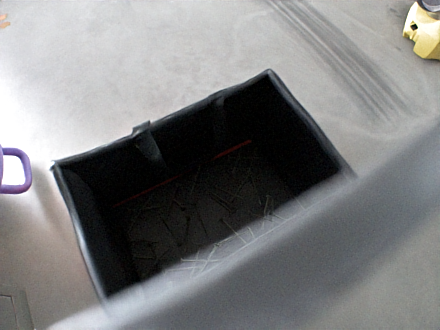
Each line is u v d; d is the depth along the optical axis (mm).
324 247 65
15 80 826
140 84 809
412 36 888
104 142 710
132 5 1024
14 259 554
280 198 637
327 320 517
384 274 560
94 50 889
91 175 476
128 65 849
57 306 513
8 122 740
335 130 743
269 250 64
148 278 546
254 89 530
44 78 827
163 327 55
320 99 795
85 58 869
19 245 570
